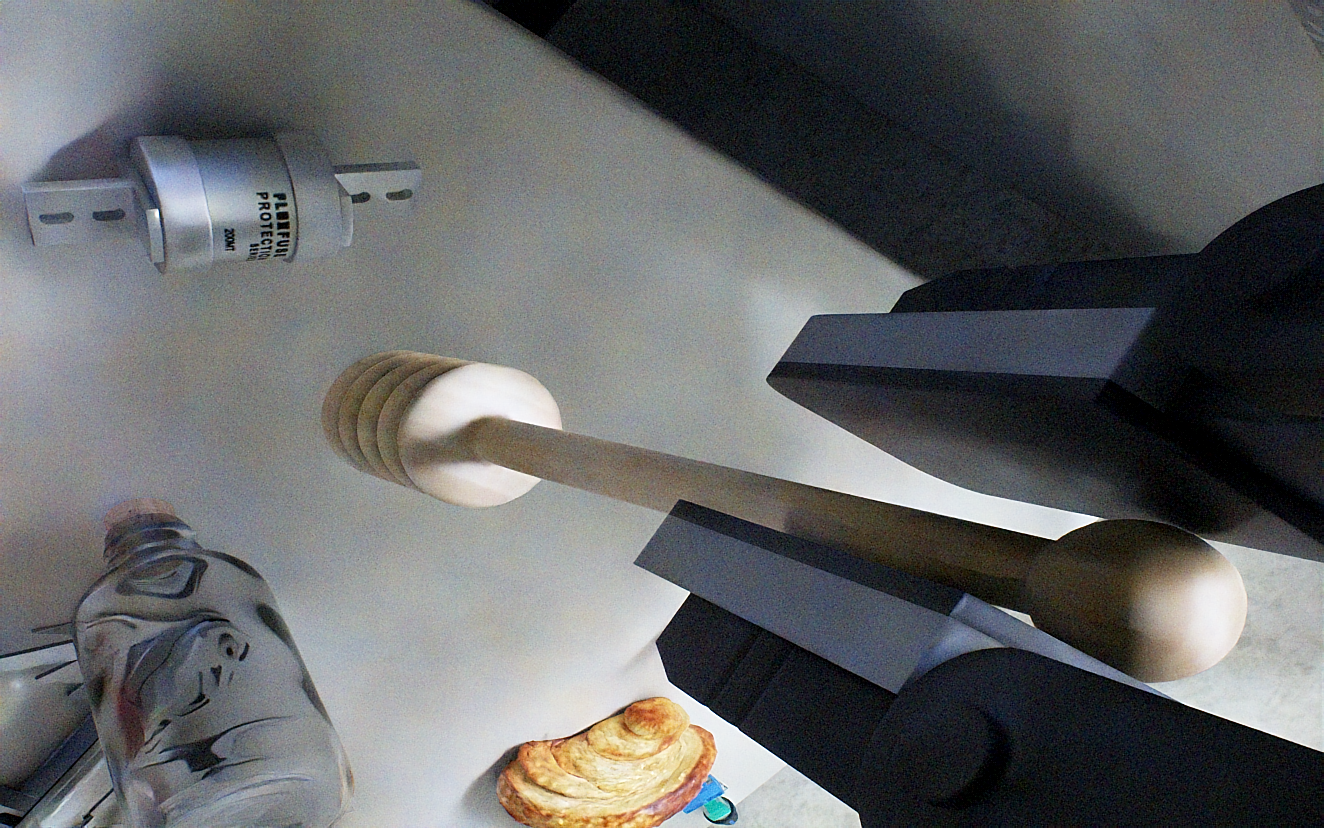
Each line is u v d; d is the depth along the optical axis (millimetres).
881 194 697
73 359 245
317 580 329
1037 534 511
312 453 293
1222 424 58
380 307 269
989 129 451
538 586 377
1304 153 205
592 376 316
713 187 286
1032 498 89
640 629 424
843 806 584
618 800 445
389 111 235
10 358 238
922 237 668
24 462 258
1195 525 74
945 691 52
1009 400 65
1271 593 498
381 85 230
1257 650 494
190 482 283
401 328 276
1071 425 65
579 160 263
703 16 850
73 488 269
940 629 57
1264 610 498
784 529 96
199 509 290
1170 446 61
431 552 341
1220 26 170
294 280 254
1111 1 192
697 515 84
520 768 445
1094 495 79
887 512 90
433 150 245
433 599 358
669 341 319
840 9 397
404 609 356
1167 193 334
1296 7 145
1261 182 247
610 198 275
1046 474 79
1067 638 73
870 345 80
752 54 805
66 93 206
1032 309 75
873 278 337
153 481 278
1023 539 81
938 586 59
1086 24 215
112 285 236
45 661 295
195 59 211
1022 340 67
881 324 81
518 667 408
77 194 203
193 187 202
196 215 202
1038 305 75
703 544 81
